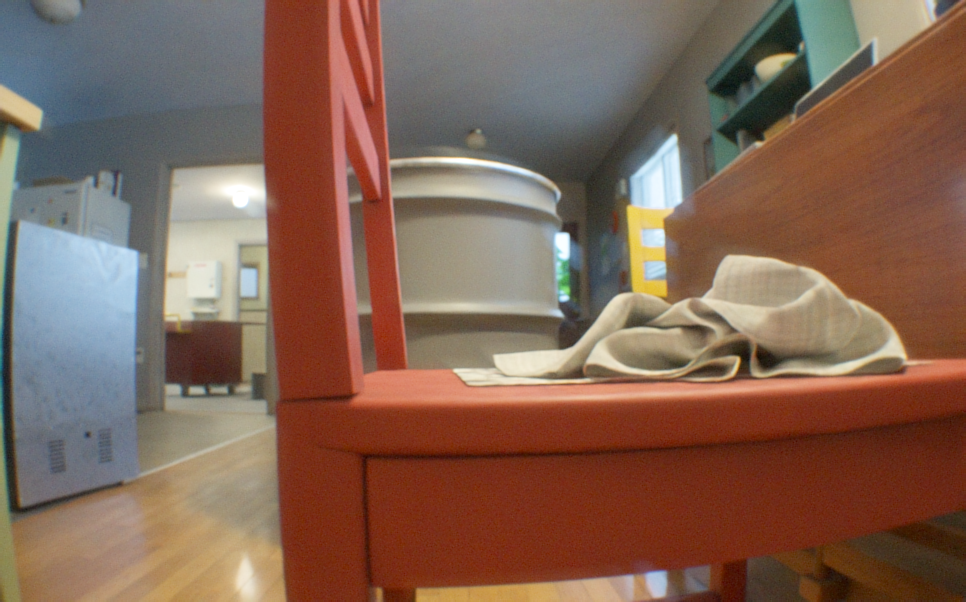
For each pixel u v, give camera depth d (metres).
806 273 0.298
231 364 6.483
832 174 0.572
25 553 1.026
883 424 0.224
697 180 3.756
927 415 0.225
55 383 1.493
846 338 0.297
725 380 0.280
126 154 4.493
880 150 0.487
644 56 3.991
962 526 1.108
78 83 3.797
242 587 1.055
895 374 0.243
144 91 4.131
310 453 0.212
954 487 0.240
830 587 0.635
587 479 0.223
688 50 3.761
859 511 0.233
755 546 0.227
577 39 3.780
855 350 0.328
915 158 0.437
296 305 0.216
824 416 0.222
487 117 5.162
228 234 8.224
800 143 0.633
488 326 1.211
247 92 4.387
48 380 1.463
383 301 0.572
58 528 1.239
